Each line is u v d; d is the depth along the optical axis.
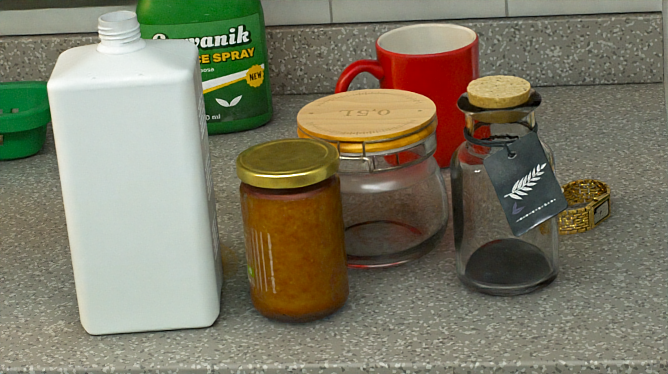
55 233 1.449
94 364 1.244
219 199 1.486
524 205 1.225
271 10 1.677
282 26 1.682
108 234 1.253
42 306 1.332
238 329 1.275
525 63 1.656
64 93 1.216
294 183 1.228
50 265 1.395
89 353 1.259
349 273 1.342
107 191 1.241
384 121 1.323
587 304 1.268
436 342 1.235
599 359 1.196
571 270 1.318
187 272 1.263
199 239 1.255
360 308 1.289
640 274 1.304
